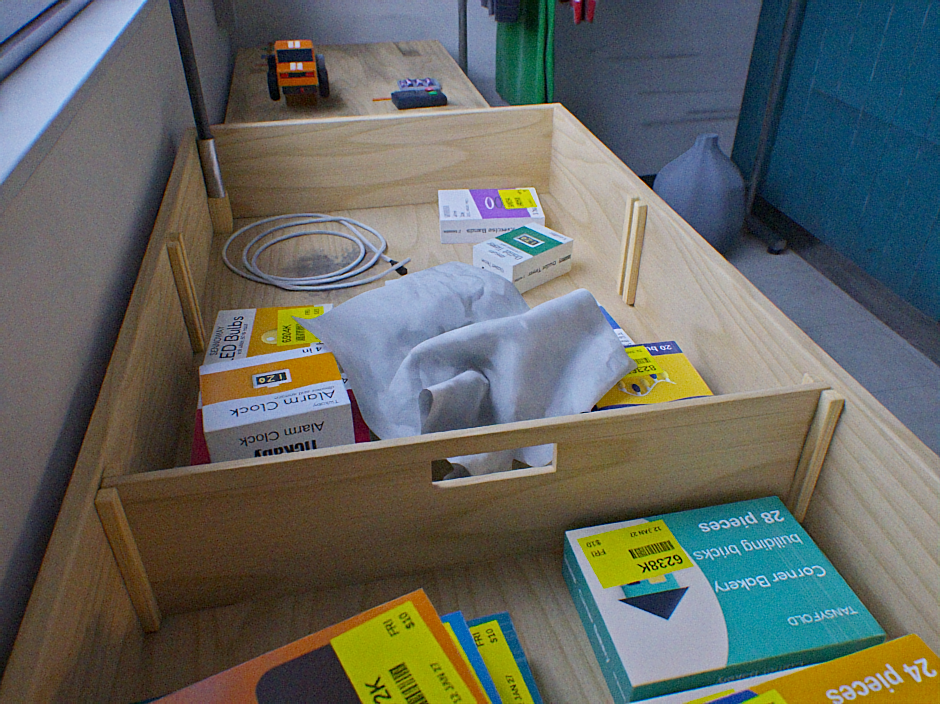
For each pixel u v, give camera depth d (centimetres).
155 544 56.7
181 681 56.5
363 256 113.1
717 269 78.3
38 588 45.1
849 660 46.6
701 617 55.0
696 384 76.6
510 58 228.0
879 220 210.7
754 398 60.9
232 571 59.9
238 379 67.4
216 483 54.7
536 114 125.4
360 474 57.0
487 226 116.0
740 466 65.1
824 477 64.8
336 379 67.3
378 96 184.5
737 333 75.9
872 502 59.2
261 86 191.9
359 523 59.8
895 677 45.7
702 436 62.1
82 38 77.1
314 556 60.8
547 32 199.0
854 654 46.9
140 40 102.7
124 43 80.3
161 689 56.0
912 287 201.8
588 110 264.3
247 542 58.5
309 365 69.2
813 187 236.9
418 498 59.6
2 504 47.1
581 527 65.4
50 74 65.5
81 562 48.3
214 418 62.9
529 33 209.2
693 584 57.4
